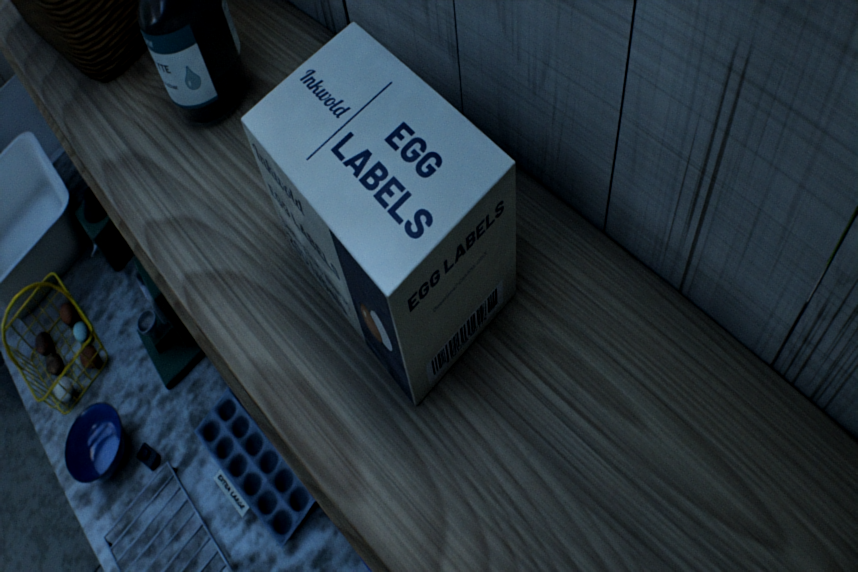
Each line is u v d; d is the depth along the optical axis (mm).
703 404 390
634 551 356
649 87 348
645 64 340
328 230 351
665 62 329
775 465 366
